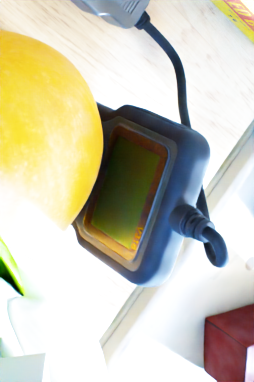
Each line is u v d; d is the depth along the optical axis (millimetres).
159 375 606
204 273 598
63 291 206
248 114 546
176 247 372
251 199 602
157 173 367
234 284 620
